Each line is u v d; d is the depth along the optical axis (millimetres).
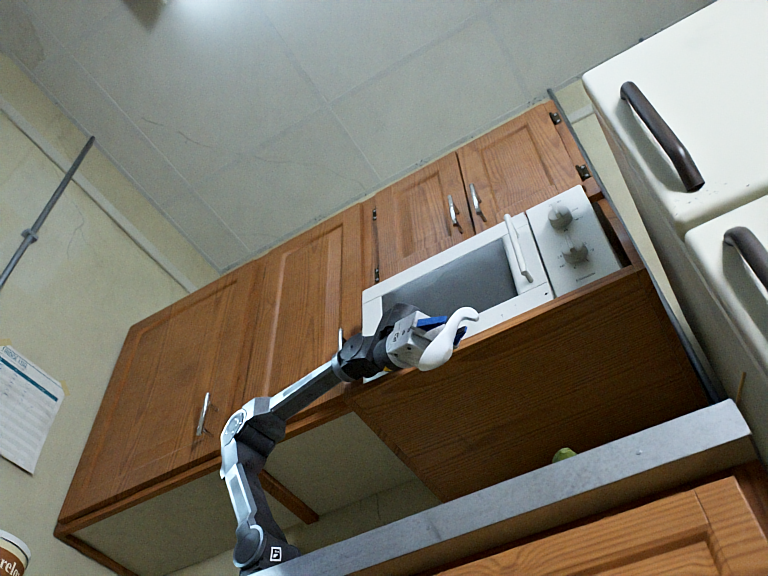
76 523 1607
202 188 2571
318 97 2358
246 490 1128
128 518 1615
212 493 1563
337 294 1646
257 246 2743
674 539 587
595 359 1152
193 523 1636
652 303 1078
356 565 717
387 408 1214
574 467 658
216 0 2153
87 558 1687
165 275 2487
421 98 2374
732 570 545
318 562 746
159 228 2583
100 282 2163
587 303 1074
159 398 1753
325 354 1500
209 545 1697
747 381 776
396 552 701
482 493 694
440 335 947
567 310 1082
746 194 718
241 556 999
